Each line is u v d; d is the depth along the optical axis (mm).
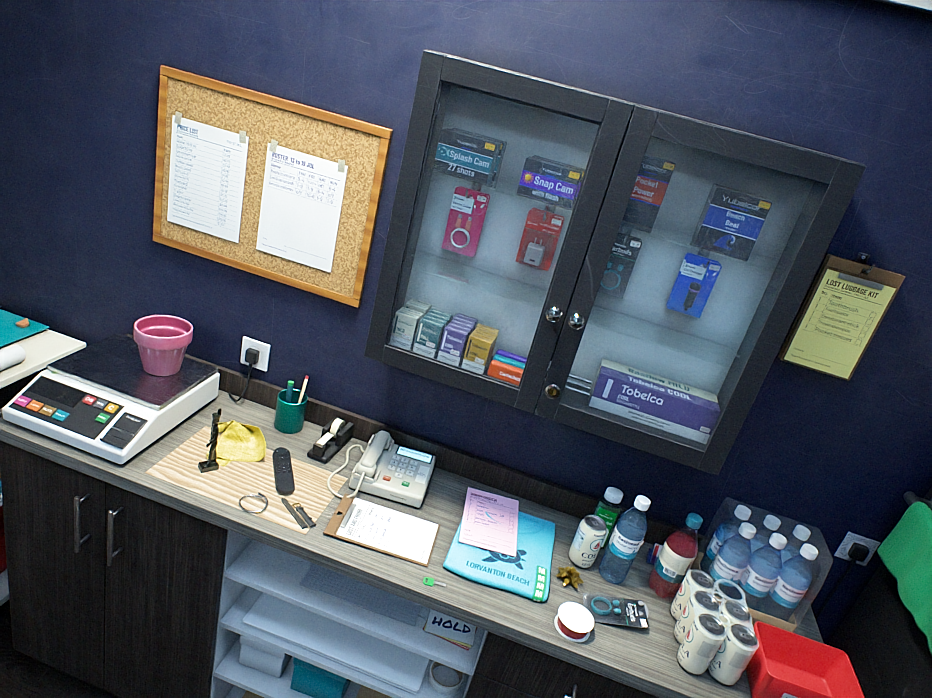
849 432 1499
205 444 1647
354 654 1626
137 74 1628
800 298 1224
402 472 1667
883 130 1277
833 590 1631
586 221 1273
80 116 1710
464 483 1760
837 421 1497
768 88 1301
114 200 1774
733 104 1326
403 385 1751
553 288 1336
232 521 1438
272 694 1687
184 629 1640
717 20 1282
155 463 1541
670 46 1318
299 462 1672
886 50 1231
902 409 1452
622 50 1342
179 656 1683
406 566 1432
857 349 1387
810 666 1412
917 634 1343
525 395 1436
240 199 1661
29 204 1850
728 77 1312
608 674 1325
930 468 1482
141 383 1640
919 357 1405
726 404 1336
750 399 1315
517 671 1412
